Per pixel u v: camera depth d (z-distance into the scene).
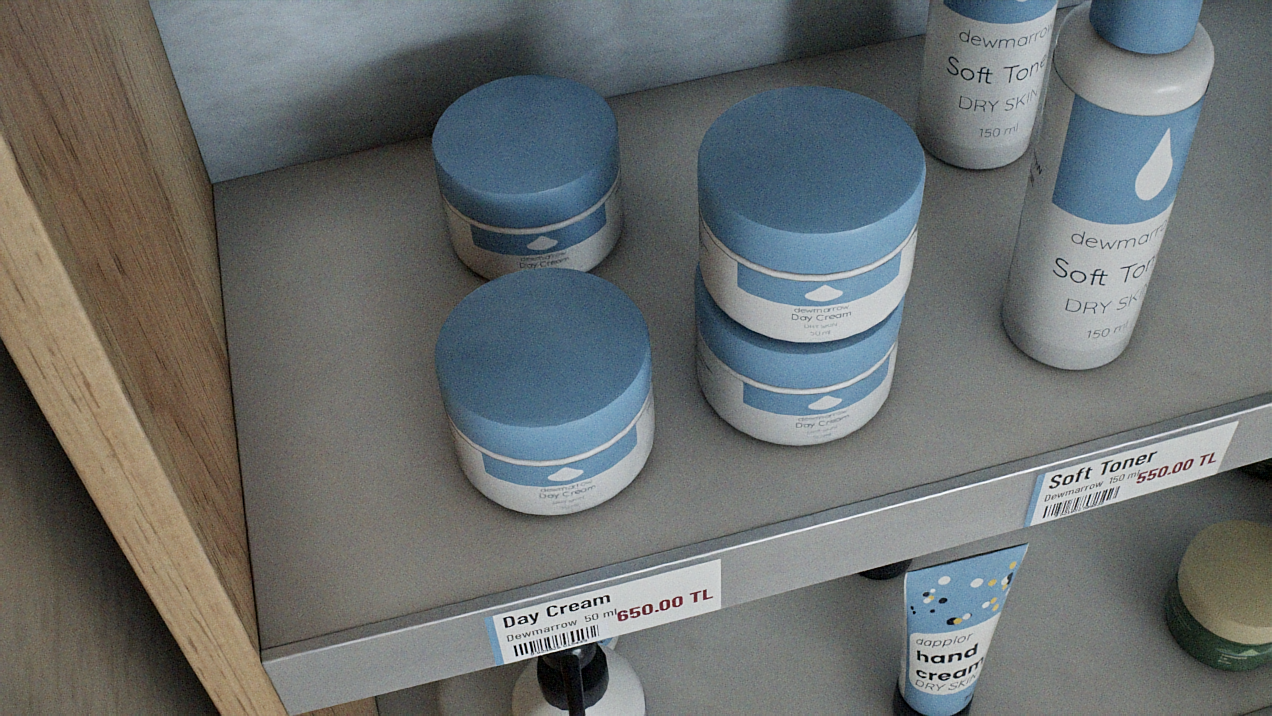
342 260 0.527
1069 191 0.419
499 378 0.423
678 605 0.450
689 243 0.523
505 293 0.445
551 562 0.437
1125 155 0.400
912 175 0.400
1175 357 0.476
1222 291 0.494
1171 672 0.713
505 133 0.495
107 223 0.345
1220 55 0.581
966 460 0.453
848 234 0.388
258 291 0.519
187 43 0.511
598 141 0.490
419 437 0.471
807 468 0.455
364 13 0.522
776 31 0.578
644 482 0.454
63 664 0.339
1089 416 0.462
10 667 0.301
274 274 0.525
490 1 0.533
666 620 0.455
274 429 0.477
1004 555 0.606
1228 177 0.532
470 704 0.672
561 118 0.499
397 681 0.444
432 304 0.510
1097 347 0.464
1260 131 0.549
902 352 0.484
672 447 0.463
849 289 0.405
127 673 0.396
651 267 0.516
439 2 0.527
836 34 0.587
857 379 0.439
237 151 0.553
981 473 0.448
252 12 0.509
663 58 0.574
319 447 0.471
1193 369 0.472
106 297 0.326
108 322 0.322
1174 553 0.759
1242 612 0.679
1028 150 0.547
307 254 0.531
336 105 0.549
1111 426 0.458
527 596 0.428
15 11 0.294
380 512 0.452
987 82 0.507
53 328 0.302
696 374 0.482
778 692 0.720
